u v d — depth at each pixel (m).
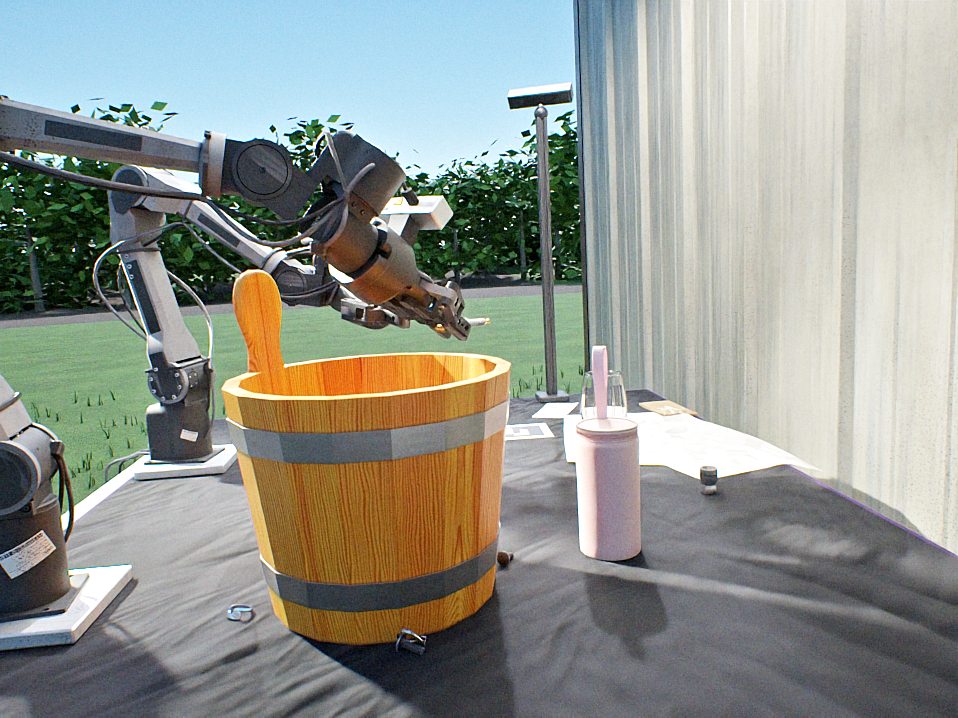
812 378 1.179
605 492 0.687
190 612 0.638
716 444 1.084
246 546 0.783
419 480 0.545
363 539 0.546
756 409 1.381
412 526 0.551
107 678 0.540
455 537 0.575
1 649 0.586
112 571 0.701
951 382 0.872
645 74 1.877
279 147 0.637
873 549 0.693
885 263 0.980
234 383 0.612
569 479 0.957
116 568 0.708
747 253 1.348
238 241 1.032
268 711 0.489
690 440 1.113
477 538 0.594
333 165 0.660
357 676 0.525
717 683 0.494
